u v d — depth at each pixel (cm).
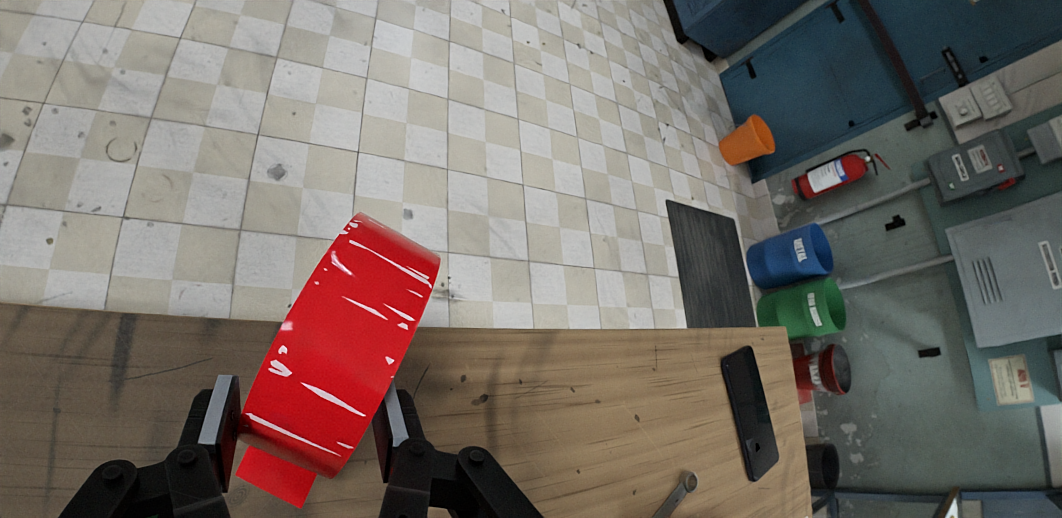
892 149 187.7
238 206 102.8
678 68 256.7
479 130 153.8
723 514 40.8
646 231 187.8
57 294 73.7
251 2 118.7
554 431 33.2
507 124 162.1
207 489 8.8
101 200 83.8
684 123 237.2
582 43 206.8
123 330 19.9
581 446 34.1
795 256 203.4
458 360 30.8
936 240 167.8
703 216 216.9
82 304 76.5
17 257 70.0
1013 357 132.6
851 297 202.9
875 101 195.4
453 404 29.6
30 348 16.8
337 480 24.0
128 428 18.7
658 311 177.0
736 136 239.1
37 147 76.7
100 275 80.2
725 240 222.3
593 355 37.6
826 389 189.0
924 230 172.9
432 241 131.1
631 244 179.8
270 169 110.0
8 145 72.6
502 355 32.8
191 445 9.8
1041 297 118.9
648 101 222.9
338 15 135.4
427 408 28.5
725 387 46.6
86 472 16.8
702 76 273.3
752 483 44.8
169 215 92.5
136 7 97.5
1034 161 129.3
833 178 202.7
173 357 21.1
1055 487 111.2
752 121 241.5
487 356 32.1
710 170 237.0
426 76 148.2
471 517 12.7
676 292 187.1
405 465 11.8
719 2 234.3
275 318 100.8
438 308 125.8
